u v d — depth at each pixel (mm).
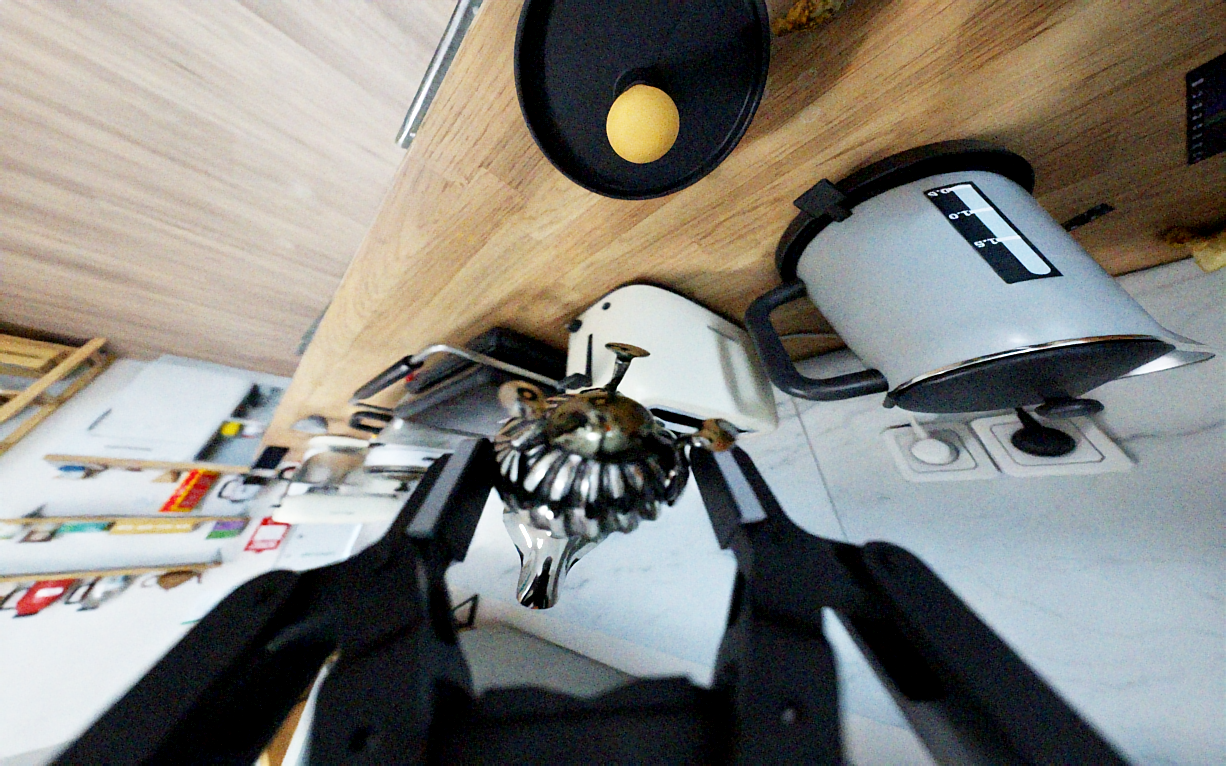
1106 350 155
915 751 314
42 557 1748
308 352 545
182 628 1938
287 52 745
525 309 428
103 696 1700
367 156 962
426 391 488
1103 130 227
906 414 431
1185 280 330
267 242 1269
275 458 1287
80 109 852
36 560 1734
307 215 1153
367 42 728
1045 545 313
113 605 1824
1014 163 231
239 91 814
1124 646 266
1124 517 293
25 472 1817
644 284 361
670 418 368
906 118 220
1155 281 343
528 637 668
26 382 1938
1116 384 329
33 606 1606
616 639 560
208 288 1531
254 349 2103
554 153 197
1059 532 311
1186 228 296
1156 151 240
